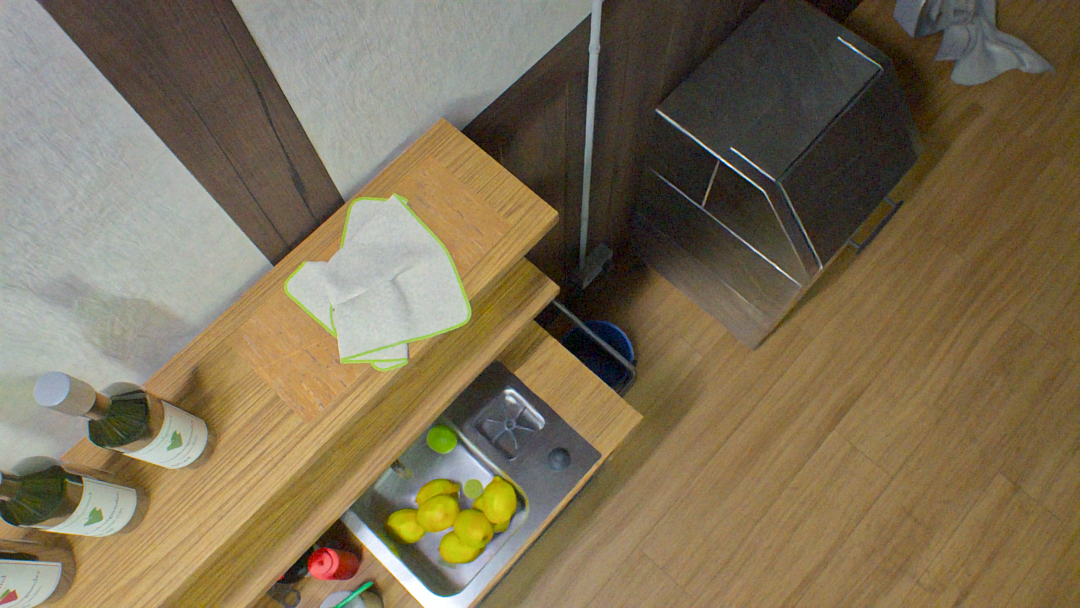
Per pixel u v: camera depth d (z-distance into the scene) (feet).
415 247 3.726
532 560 8.101
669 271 8.464
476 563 5.840
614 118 6.131
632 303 9.038
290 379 3.526
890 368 8.759
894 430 8.527
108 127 2.564
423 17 3.446
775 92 6.327
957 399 8.637
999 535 8.155
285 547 4.230
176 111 2.722
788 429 8.538
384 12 3.226
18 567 2.906
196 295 3.518
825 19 6.562
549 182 5.979
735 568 8.062
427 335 3.589
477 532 5.482
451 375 4.544
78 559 3.277
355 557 5.252
